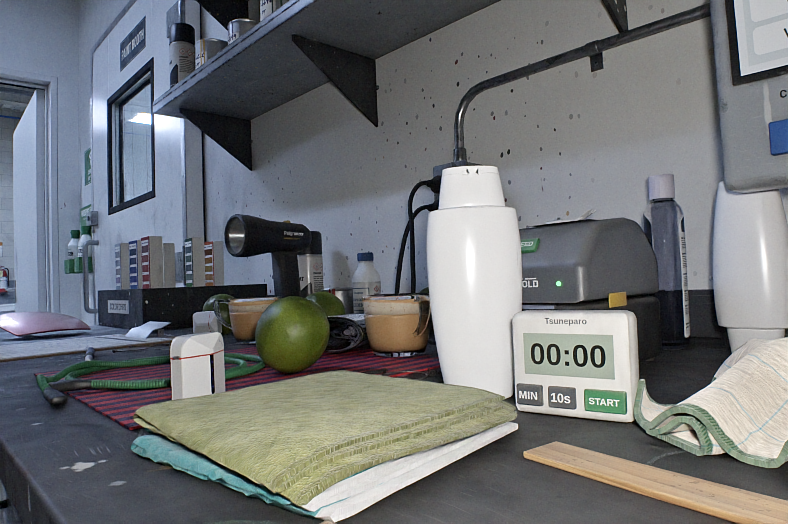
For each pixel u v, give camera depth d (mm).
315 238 1182
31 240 3014
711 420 247
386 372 503
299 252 1175
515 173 881
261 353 516
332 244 1237
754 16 422
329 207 1244
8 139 9226
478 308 384
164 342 883
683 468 238
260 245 961
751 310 478
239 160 1473
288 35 991
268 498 219
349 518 205
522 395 346
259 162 1472
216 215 1663
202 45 1250
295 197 1345
